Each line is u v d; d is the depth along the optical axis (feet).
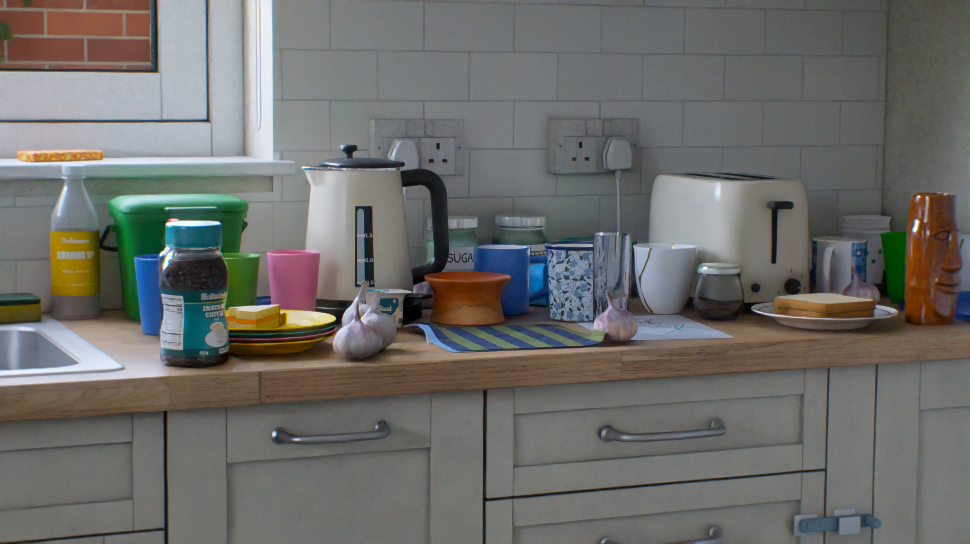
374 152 9.191
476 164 9.524
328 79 9.170
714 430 7.880
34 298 8.340
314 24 9.115
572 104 9.702
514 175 9.613
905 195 10.321
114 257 8.844
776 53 10.151
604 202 9.832
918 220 8.489
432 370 7.352
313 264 8.228
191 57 9.438
